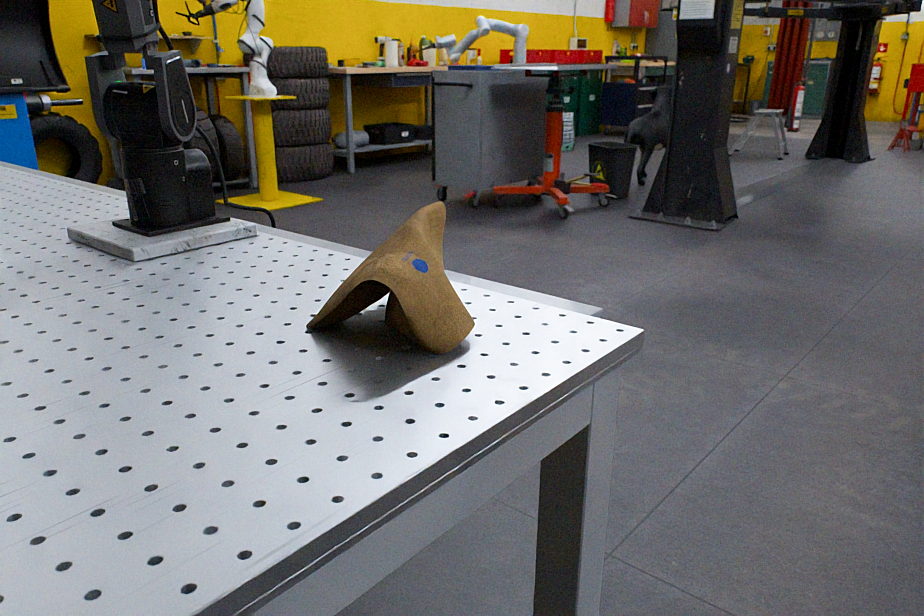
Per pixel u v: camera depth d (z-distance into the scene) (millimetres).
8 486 342
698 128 4356
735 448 1939
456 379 455
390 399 428
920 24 10660
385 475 352
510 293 627
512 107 4871
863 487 1767
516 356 490
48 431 391
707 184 4410
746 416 2110
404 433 390
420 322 479
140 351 495
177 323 547
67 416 407
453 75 4675
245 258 719
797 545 1558
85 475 351
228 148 5305
